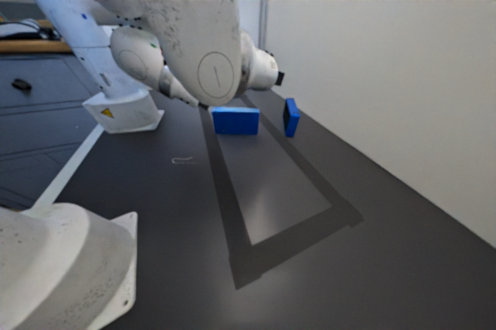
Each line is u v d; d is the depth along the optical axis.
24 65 0.447
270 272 0.167
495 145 0.178
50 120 0.562
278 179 0.273
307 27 0.404
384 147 0.298
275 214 0.221
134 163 0.288
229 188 0.252
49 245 0.109
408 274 0.171
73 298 0.108
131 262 0.163
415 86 0.233
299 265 0.173
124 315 0.138
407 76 0.239
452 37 0.189
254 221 0.211
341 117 0.374
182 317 0.138
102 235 0.136
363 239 0.198
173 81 0.252
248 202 0.234
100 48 0.269
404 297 0.155
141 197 0.232
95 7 0.249
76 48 0.257
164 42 0.097
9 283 0.088
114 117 0.337
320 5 0.352
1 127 0.520
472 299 0.155
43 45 0.428
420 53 0.219
